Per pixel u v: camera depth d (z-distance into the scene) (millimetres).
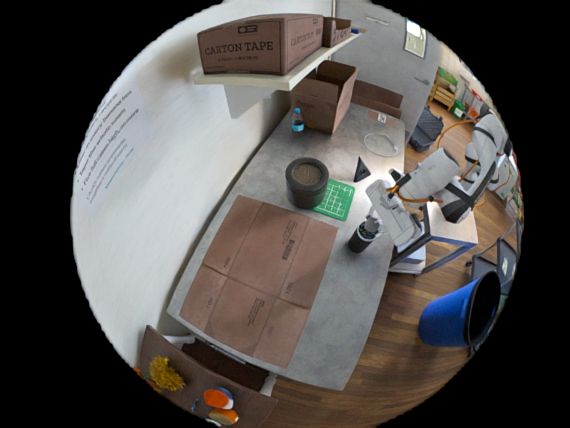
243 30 207
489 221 1721
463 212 402
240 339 571
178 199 595
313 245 733
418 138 2117
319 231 758
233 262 697
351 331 595
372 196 576
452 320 838
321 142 993
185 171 583
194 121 527
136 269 463
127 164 349
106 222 320
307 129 1040
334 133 1030
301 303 636
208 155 668
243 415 348
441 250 1572
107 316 295
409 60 1182
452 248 1577
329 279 683
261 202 813
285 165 916
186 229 687
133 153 355
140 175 406
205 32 207
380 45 1188
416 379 999
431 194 439
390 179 893
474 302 1006
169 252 619
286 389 1062
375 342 1235
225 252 713
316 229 762
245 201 815
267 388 535
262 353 552
